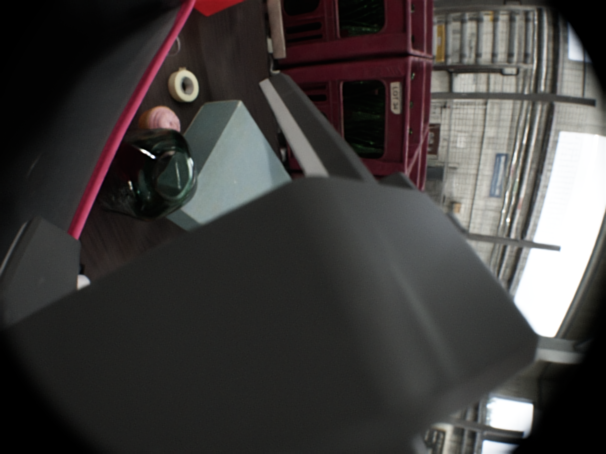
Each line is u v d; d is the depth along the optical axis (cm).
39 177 19.5
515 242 254.7
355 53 66.8
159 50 18.6
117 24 23.6
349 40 65.9
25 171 21.2
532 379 703.3
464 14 183.2
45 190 18.3
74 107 20.3
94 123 18.2
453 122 566.1
